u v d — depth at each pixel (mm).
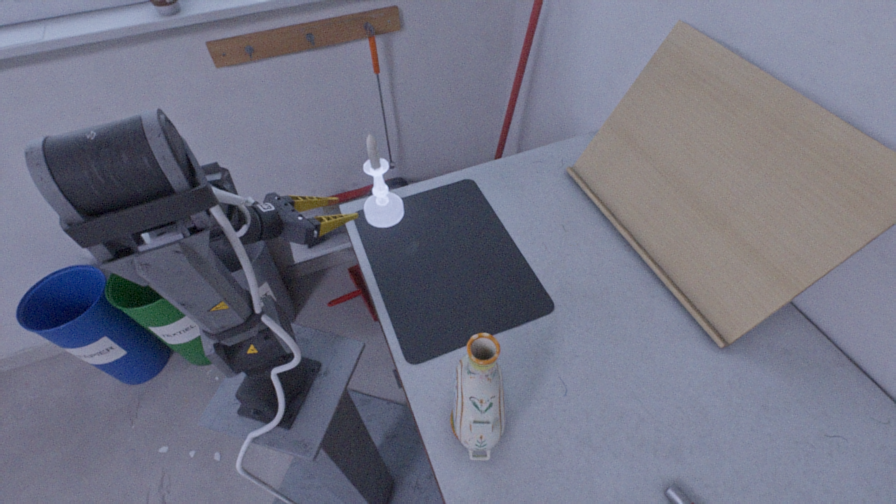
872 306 658
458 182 951
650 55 901
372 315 1621
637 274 798
